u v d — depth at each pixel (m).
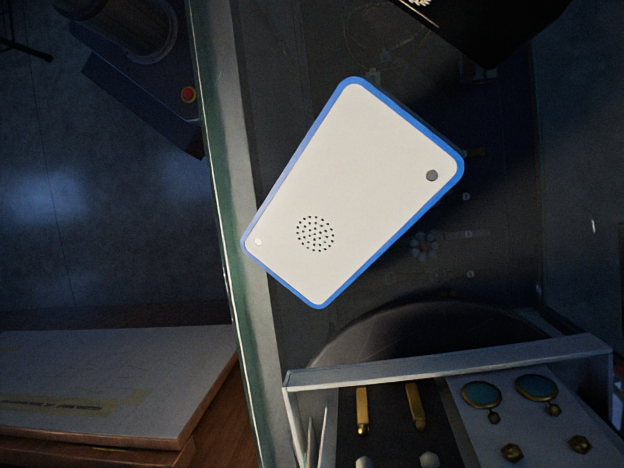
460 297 0.207
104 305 1.333
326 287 0.193
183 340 0.751
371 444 0.138
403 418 0.148
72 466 0.447
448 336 0.201
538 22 0.127
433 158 0.140
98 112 1.208
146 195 1.229
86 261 1.314
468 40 0.172
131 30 0.755
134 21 0.740
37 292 1.378
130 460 0.431
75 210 1.286
